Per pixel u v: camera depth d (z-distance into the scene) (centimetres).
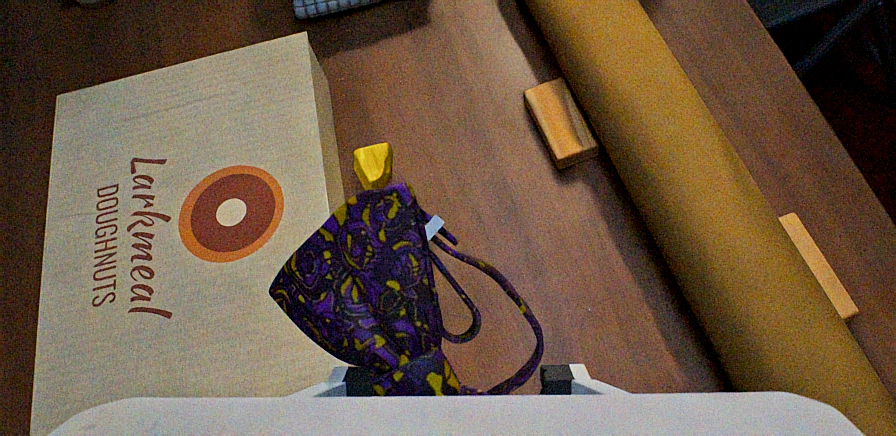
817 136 60.3
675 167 51.8
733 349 47.5
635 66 55.8
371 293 22.5
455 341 24.2
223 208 57.1
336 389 22.7
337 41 72.4
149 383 51.4
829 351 44.5
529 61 67.9
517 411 18.7
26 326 62.8
